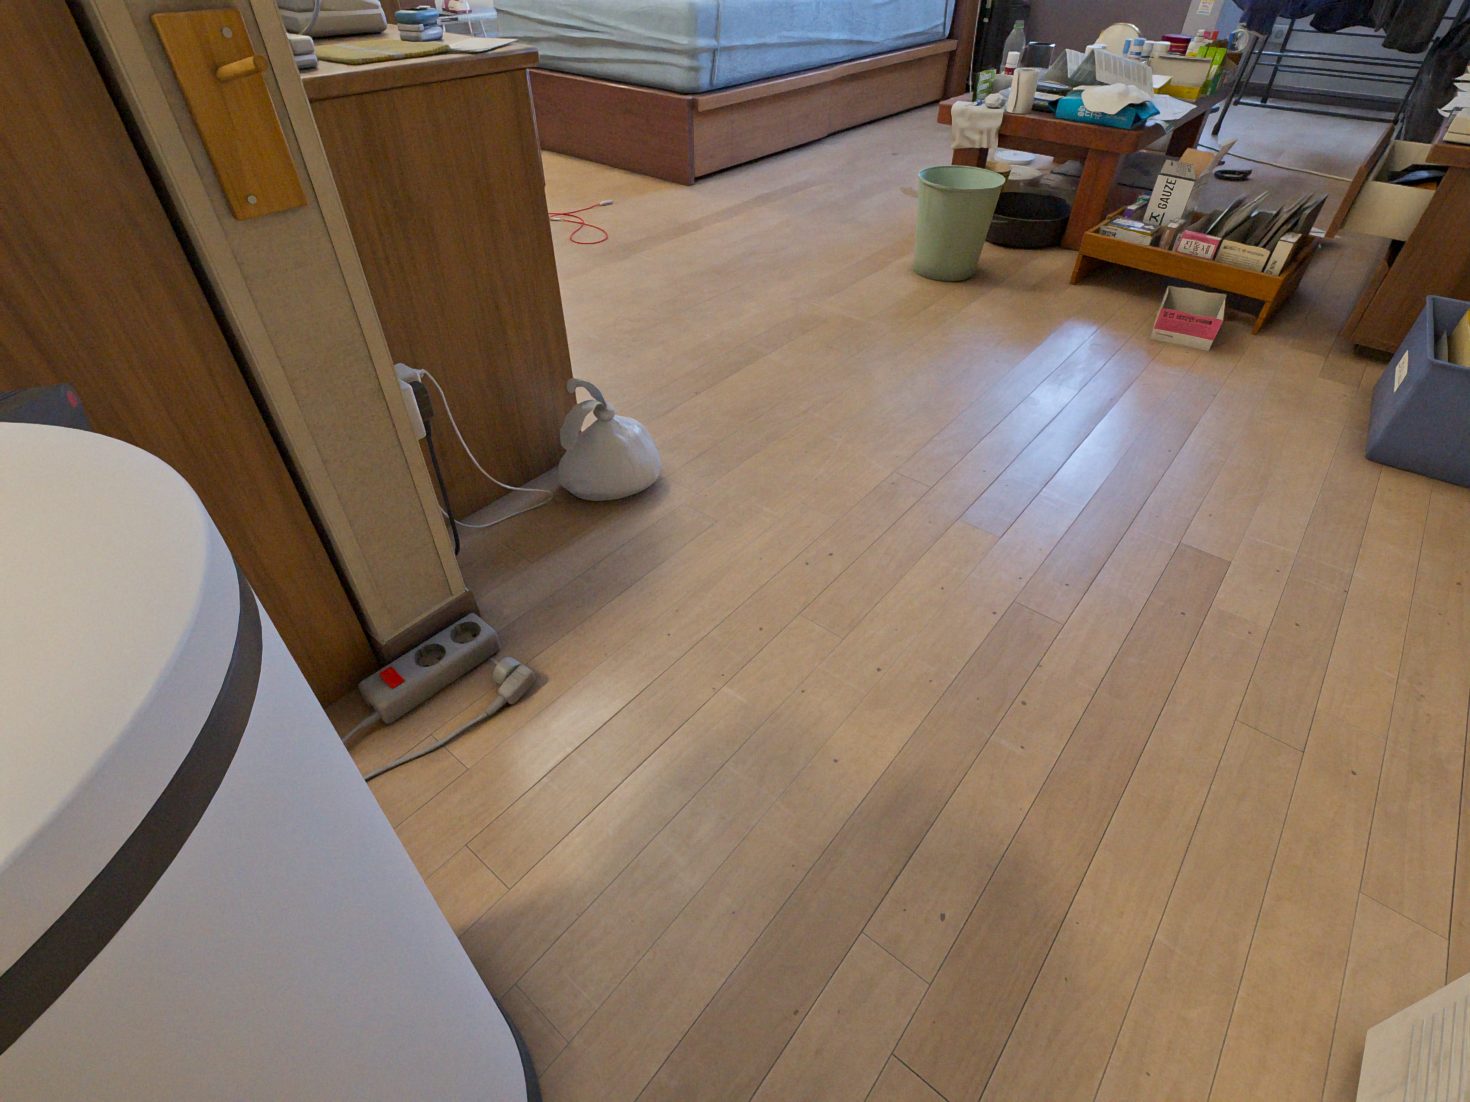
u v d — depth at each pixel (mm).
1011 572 1125
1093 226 2117
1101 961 710
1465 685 968
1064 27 3771
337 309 715
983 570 1128
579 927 730
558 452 1315
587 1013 674
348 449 784
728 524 1206
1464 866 784
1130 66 2032
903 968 704
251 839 249
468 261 1025
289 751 279
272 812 261
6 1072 181
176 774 215
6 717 192
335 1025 304
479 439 1168
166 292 619
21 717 193
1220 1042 660
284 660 302
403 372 933
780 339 1721
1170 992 691
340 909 307
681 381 1566
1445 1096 515
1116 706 938
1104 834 808
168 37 534
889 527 1204
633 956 710
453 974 454
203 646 231
